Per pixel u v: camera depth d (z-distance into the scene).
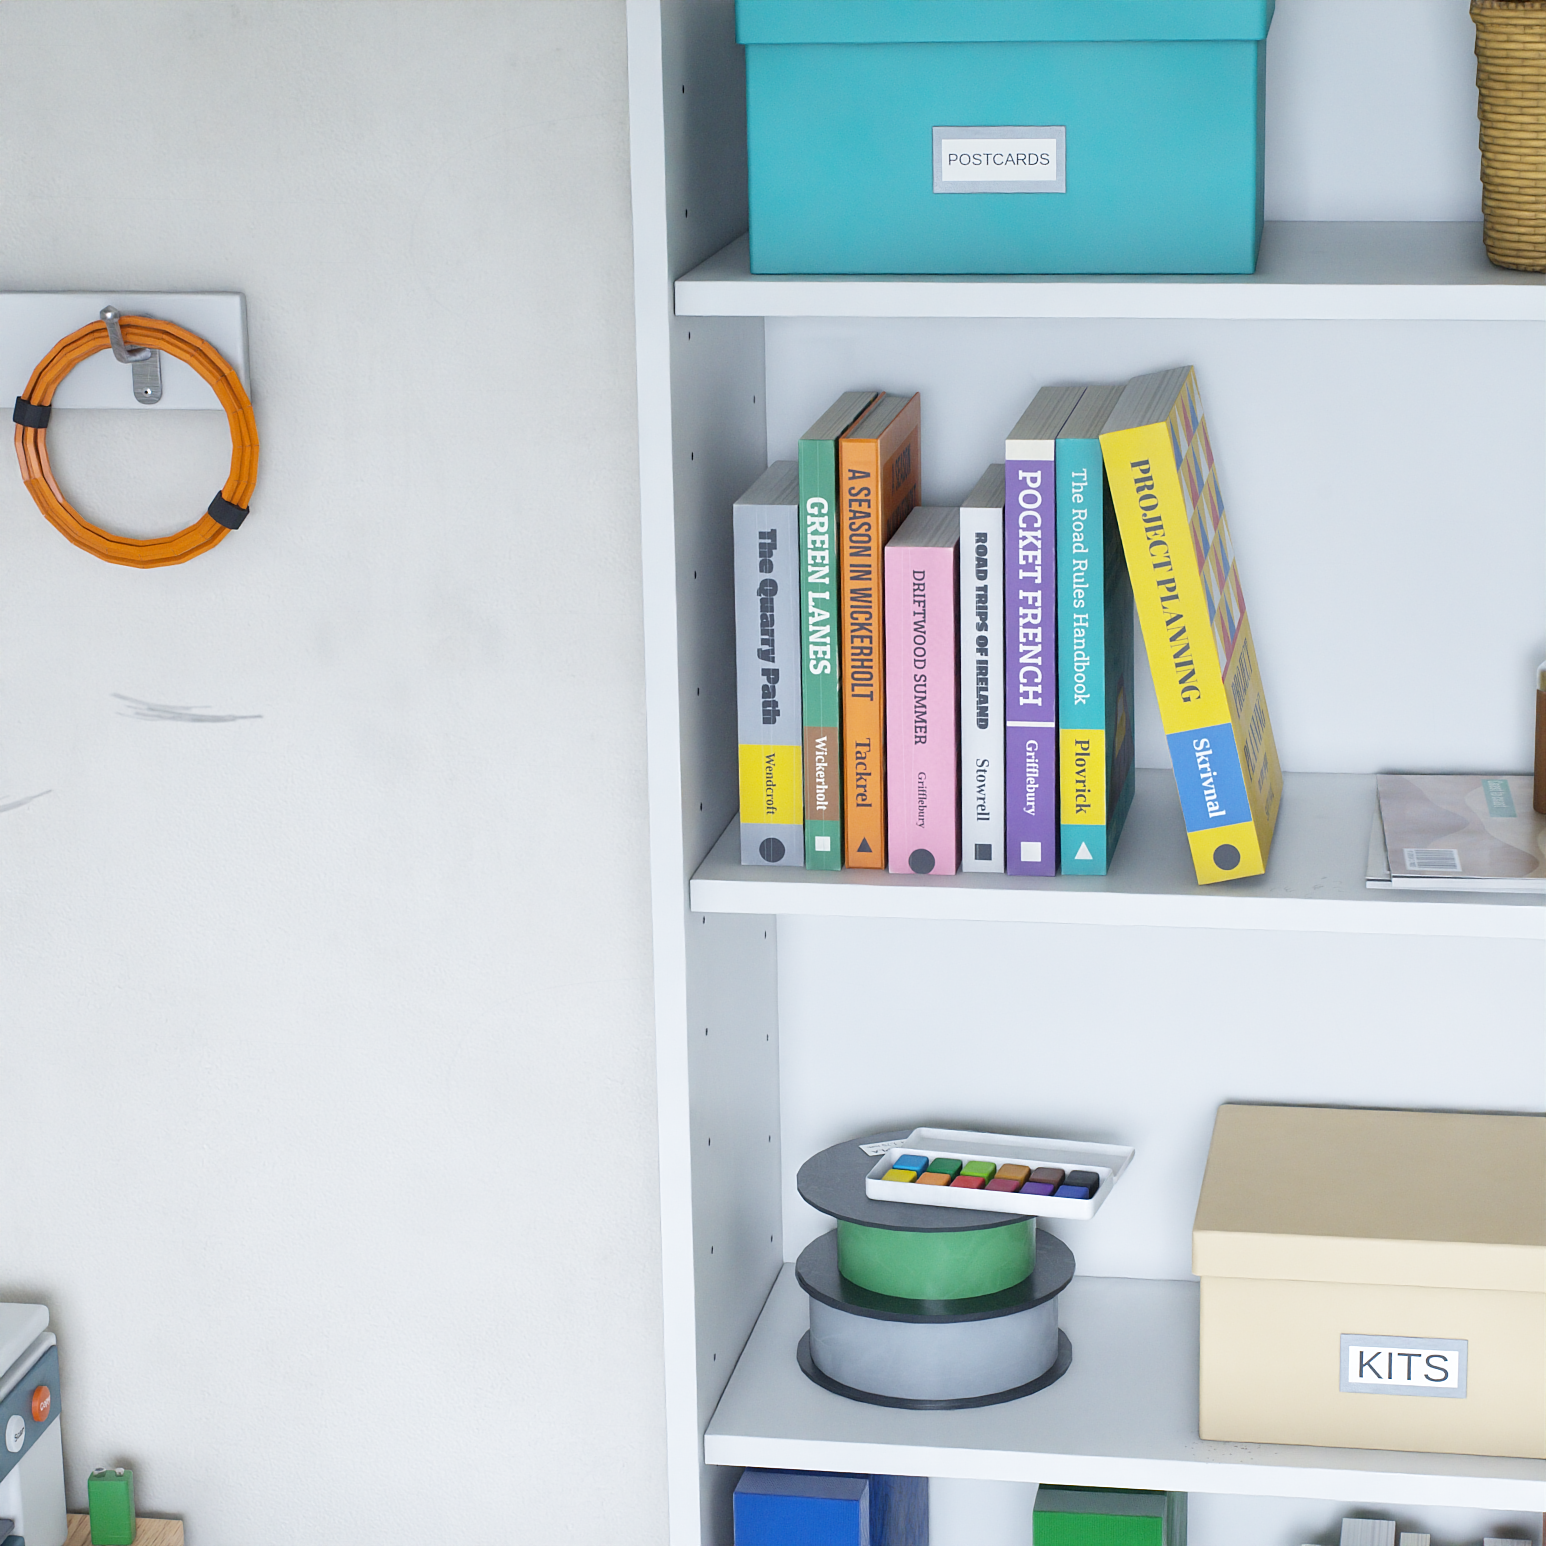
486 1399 2.562
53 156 2.402
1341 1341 2.162
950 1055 2.407
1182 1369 2.287
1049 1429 2.210
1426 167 2.224
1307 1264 2.150
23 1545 2.455
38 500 2.412
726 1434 2.212
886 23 2.019
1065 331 2.283
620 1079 2.490
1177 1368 2.288
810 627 2.110
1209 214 2.025
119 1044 2.544
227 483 2.383
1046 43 2.015
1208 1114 2.388
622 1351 2.537
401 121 2.359
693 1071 2.161
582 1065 2.492
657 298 2.042
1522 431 2.252
